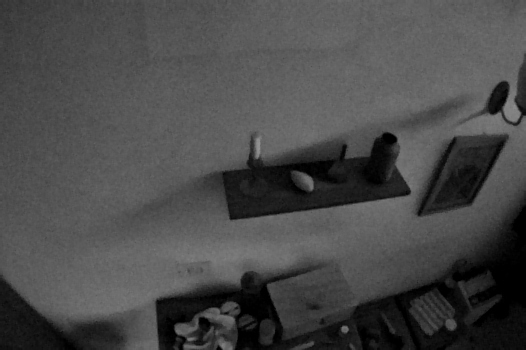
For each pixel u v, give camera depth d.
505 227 1.595
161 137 0.785
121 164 0.814
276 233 1.132
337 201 0.834
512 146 1.080
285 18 0.637
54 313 1.303
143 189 0.886
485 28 0.702
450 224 1.370
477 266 1.900
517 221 1.554
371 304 1.766
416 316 1.635
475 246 1.642
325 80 0.760
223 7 0.599
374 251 1.365
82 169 0.796
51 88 0.625
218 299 1.323
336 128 0.867
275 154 0.891
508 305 2.006
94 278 1.141
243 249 1.162
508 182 1.257
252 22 0.632
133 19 0.574
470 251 1.670
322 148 0.907
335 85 0.774
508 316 2.025
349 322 1.259
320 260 1.318
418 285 1.803
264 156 0.888
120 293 1.242
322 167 0.918
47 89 0.624
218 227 1.054
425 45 0.726
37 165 0.752
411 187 1.109
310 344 1.183
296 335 1.206
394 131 0.911
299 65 0.721
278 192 0.849
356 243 1.285
